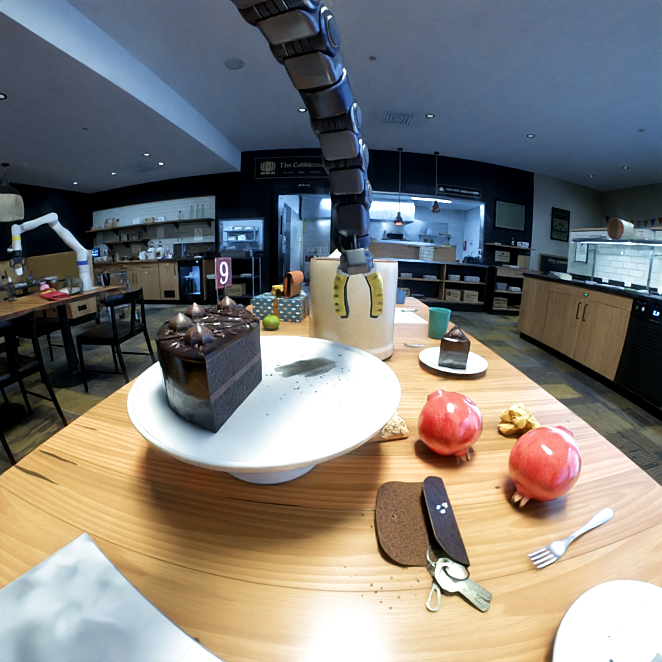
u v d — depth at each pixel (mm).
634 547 153
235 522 244
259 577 188
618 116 1954
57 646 83
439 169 4857
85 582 135
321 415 269
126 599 135
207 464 186
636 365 1572
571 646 92
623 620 96
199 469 314
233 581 181
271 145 4705
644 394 1460
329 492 295
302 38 183
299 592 177
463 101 2725
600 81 1566
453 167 4827
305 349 452
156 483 279
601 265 2610
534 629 120
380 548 221
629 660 71
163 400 274
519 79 2011
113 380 1999
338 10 1506
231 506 265
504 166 4731
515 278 5244
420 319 1146
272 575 191
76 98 1667
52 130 2062
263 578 187
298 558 210
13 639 73
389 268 638
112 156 3320
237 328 291
